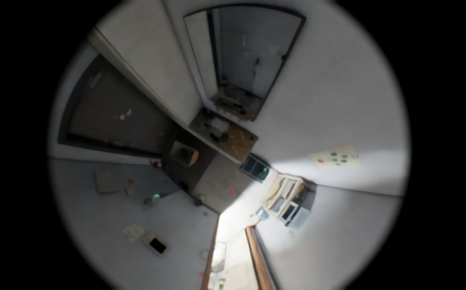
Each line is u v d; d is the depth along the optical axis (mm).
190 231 720
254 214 1592
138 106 724
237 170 1788
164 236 413
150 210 592
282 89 296
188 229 737
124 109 516
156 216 587
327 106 174
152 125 1211
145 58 134
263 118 618
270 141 870
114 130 475
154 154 1540
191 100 753
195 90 697
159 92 384
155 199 710
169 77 365
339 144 220
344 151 202
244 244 986
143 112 874
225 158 1832
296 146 607
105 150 345
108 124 351
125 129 666
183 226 738
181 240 498
